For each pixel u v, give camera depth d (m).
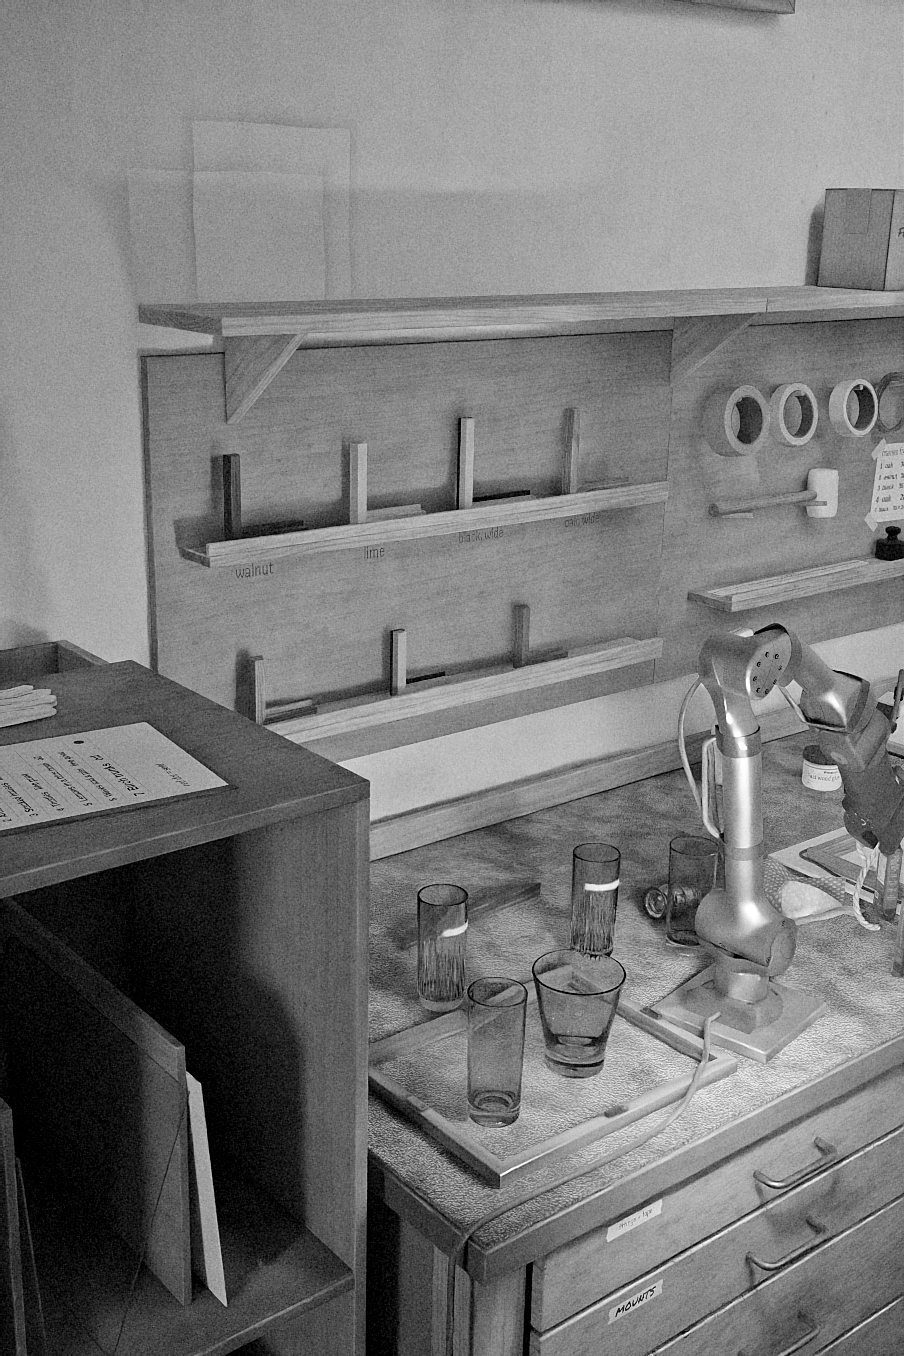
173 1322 1.514
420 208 2.132
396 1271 1.673
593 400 2.405
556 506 2.312
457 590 2.324
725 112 2.457
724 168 2.487
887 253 2.529
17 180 1.772
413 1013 1.891
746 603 2.607
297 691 2.180
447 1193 1.556
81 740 1.514
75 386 1.877
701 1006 1.870
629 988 1.964
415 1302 1.653
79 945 1.842
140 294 1.901
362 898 1.469
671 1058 1.808
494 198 2.209
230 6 1.884
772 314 2.647
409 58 2.062
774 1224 1.823
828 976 2.009
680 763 2.720
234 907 1.661
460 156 2.154
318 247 2.044
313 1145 1.613
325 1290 1.570
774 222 2.593
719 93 2.439
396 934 2.090
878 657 3.105
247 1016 1.680
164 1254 1.550
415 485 2.223
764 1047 1.808
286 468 2.076
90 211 1.835
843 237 2.589
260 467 2.050
